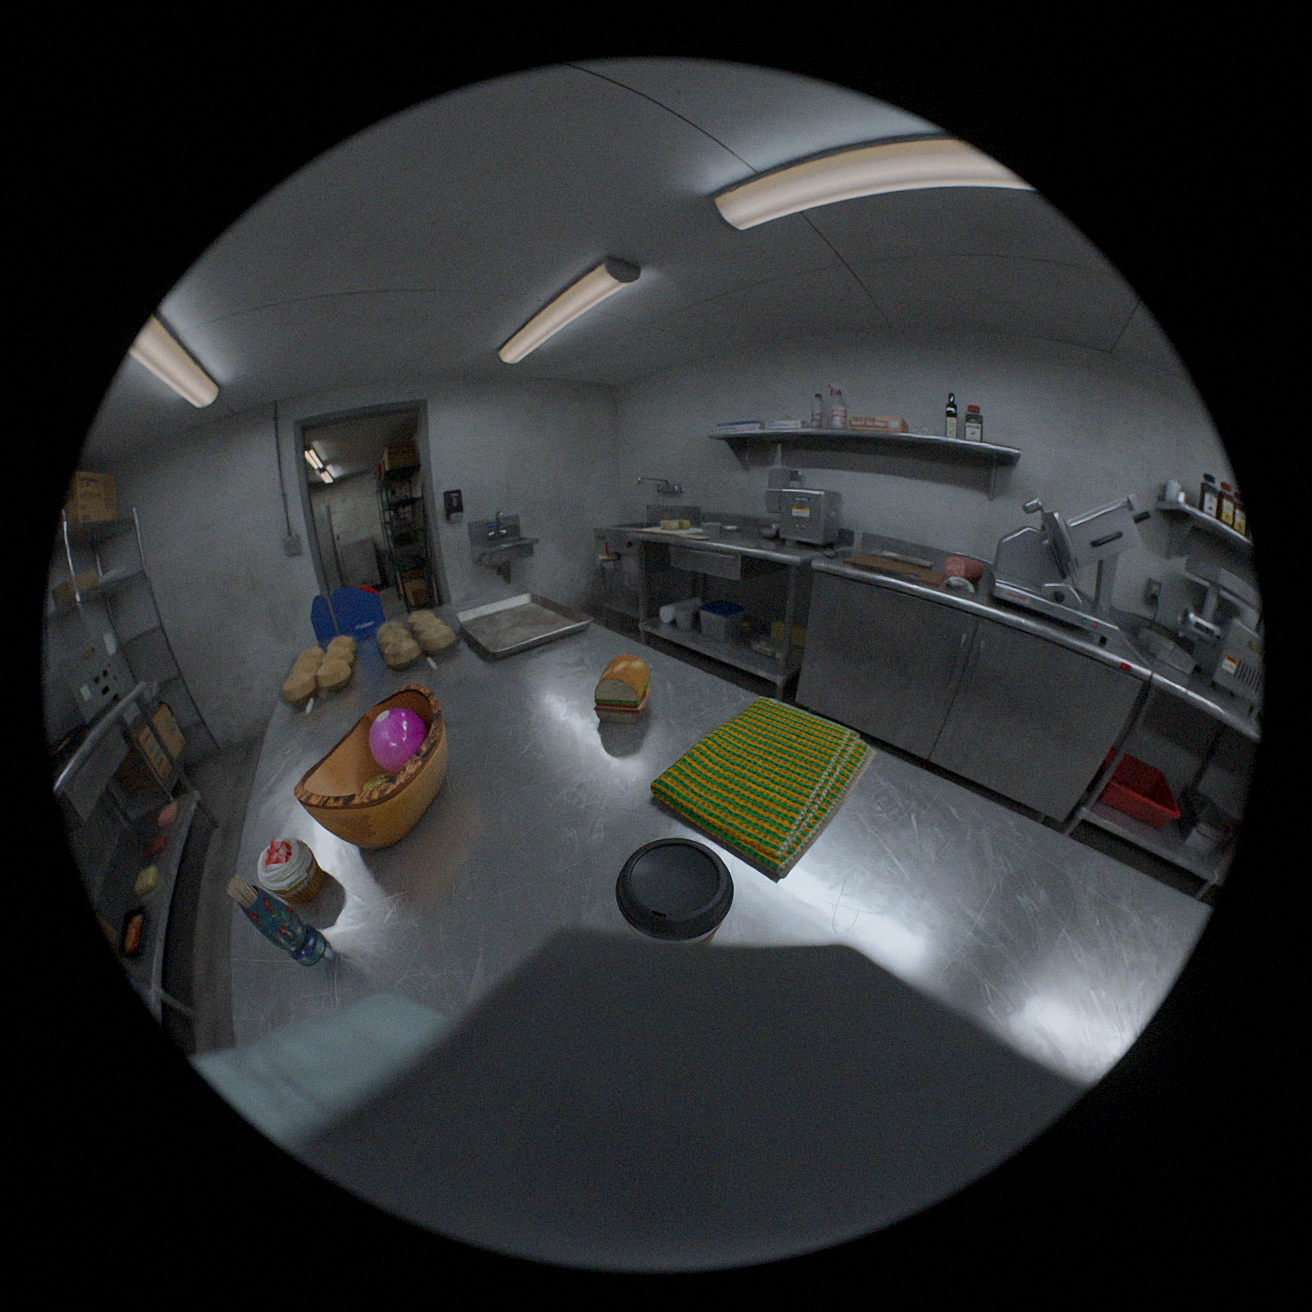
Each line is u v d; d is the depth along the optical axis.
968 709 1.145
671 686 0.571
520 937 0.227
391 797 0.264
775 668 1.966
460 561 2.602
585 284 1.030
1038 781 0.930
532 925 0.238
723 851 0.305
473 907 0.246
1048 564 0.942
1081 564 0.685
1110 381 0.482
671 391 2.490
